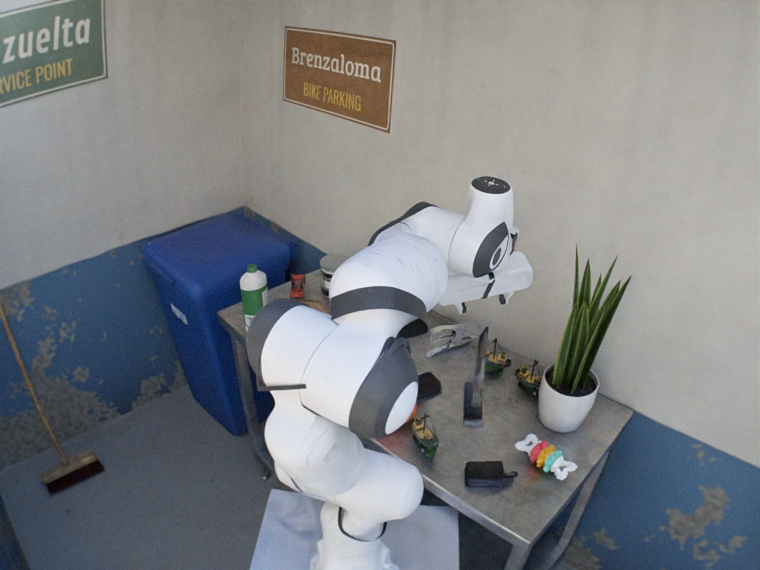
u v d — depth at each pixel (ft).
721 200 3.606
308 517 3.545
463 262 2.953
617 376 4.623
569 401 4.077
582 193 4.383
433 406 4.516
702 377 4.051
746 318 3.679
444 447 4.083
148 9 5.752
